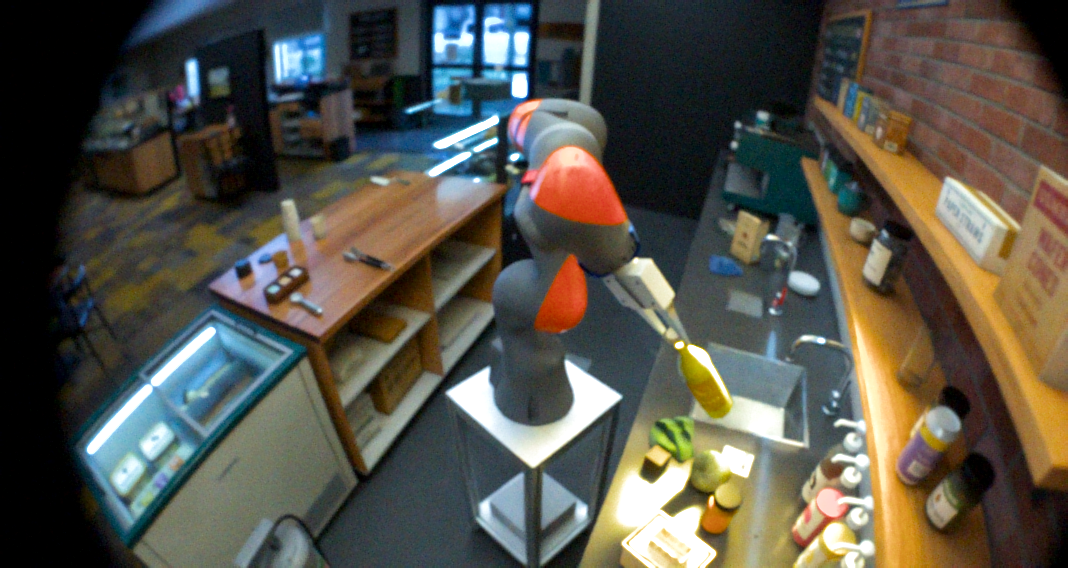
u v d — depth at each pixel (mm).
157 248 3652
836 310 1853
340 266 1806
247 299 1576
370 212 2229
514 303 1159
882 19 1530
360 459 1880
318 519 1662
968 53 787
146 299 2934
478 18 5775
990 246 515
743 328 1704
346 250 1913
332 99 5248
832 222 1444
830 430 1312
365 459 1998
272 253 1866
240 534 1215
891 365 850
